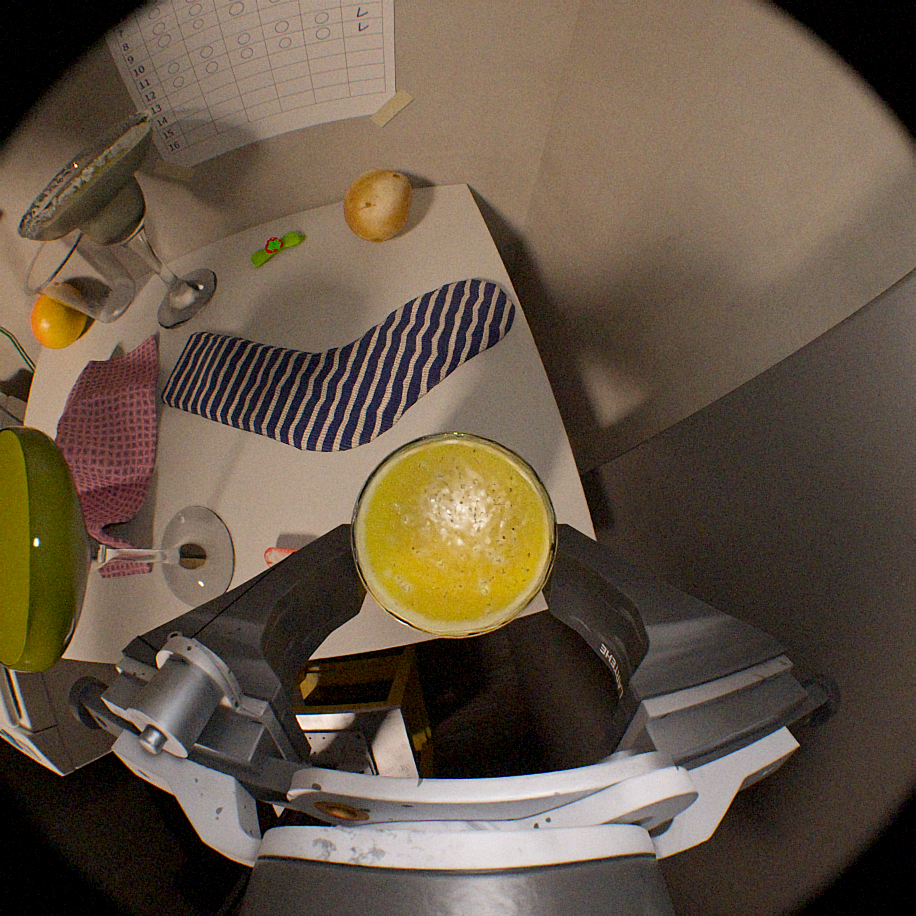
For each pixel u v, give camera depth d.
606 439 0.323
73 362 0.222
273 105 0.153
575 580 0.099
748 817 0.089
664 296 0.193
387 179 0.220
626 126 0.149
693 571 0.166
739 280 0.130
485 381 0.234
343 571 0.101
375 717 0.543
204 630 0.060
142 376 0.216
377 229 0.229
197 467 0.209
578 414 0.372
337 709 0.560
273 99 0.148
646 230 0.184
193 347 0.221
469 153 0.254
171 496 0.203
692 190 0.132
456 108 0.202
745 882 0.061
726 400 0.125
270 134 0.179
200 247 0.261
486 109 0.206
